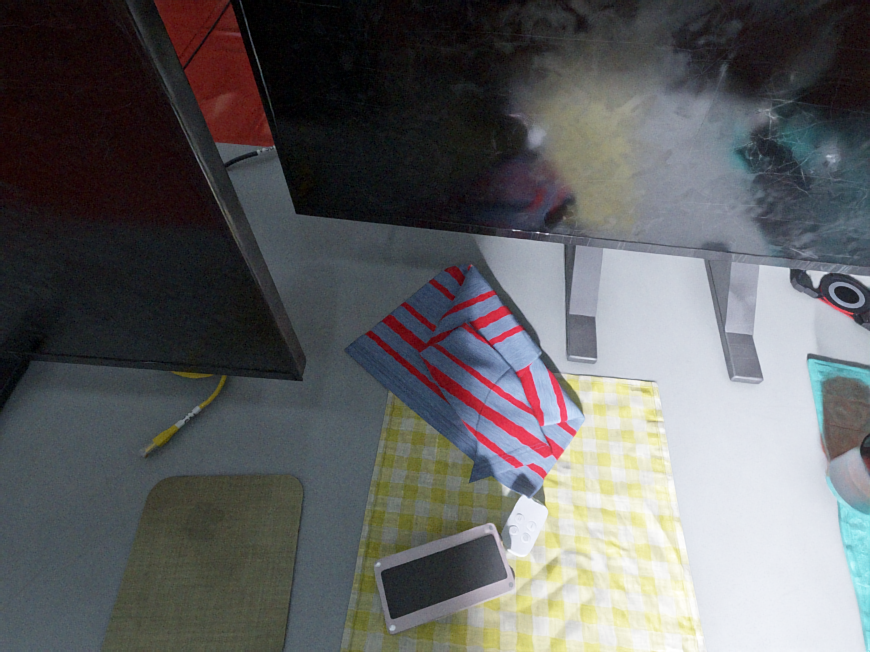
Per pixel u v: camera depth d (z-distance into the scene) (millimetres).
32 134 271
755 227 556
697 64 419
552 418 582
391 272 705
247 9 430
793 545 519
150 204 309
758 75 421
